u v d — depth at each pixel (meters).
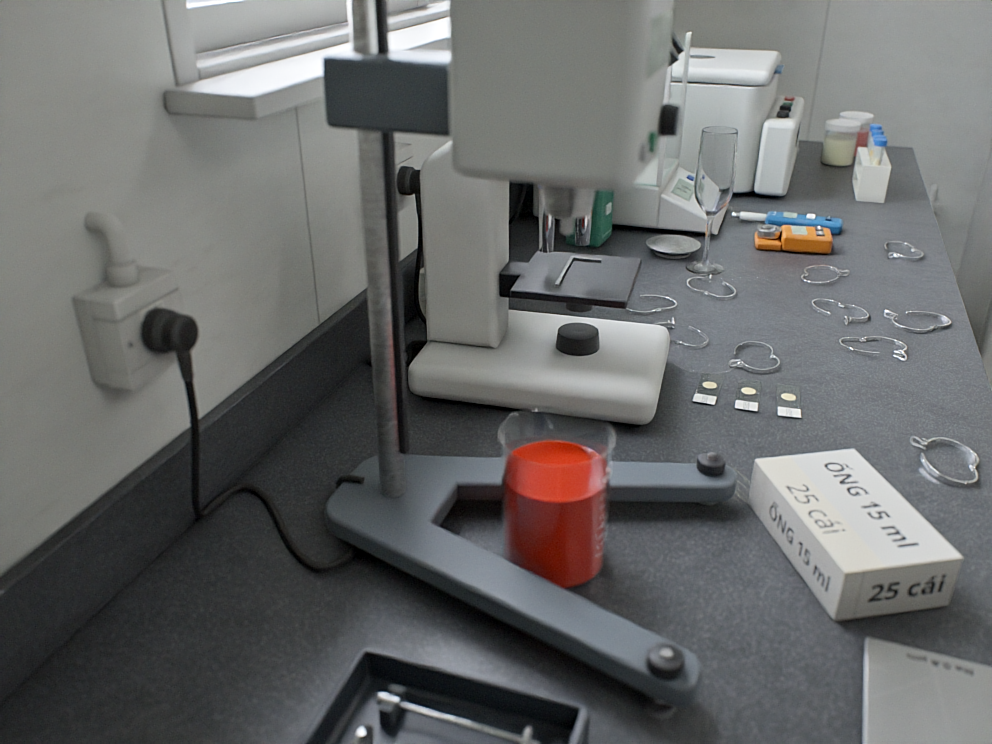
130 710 0.609
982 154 2.722
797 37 2.748
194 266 0.774
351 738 0.583
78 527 0.663
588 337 0.983
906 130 2.763
